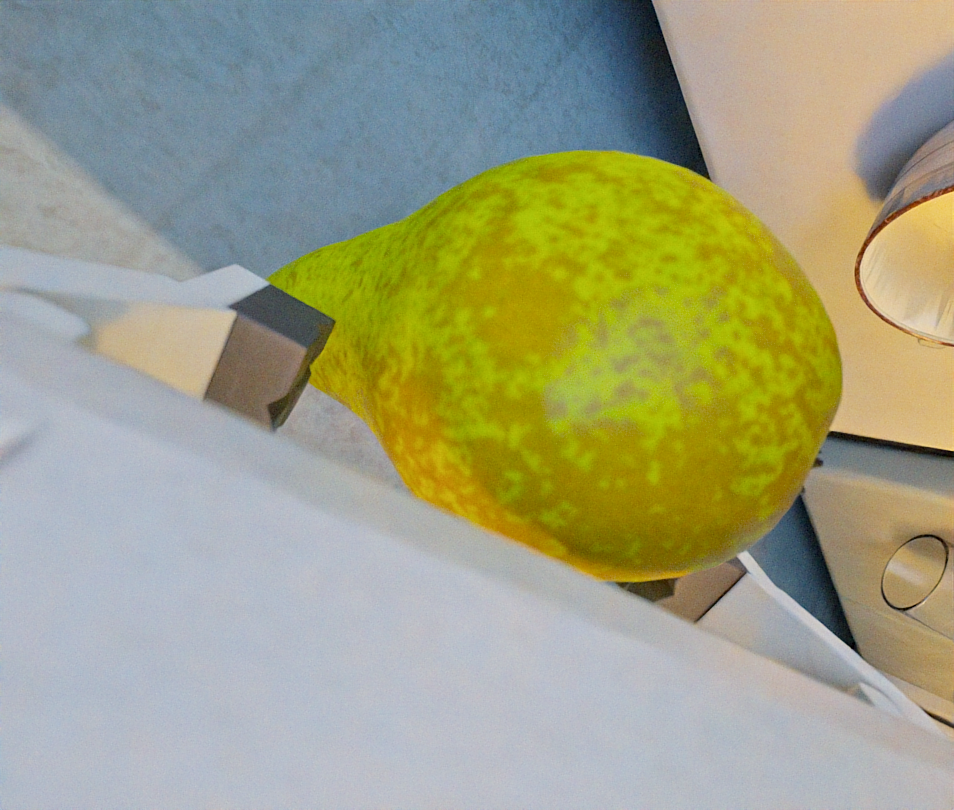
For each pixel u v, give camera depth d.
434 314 0.051
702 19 0.275
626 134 0.388
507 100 0.309
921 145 0.251
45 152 0.179
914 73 0.246
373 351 0.060
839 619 1.192
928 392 0.408
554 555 0.054
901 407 0.439
